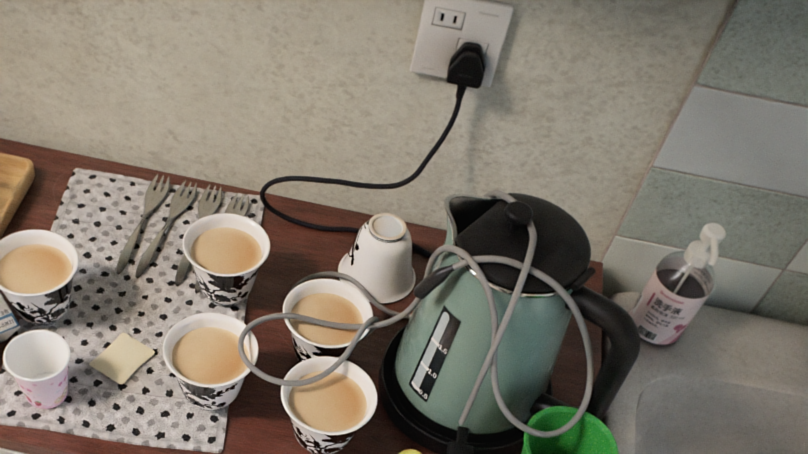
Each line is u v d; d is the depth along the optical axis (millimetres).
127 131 1066
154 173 1076
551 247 737
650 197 980
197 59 965
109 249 996
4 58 1016
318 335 874
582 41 860
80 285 963
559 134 948
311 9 891
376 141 1004
